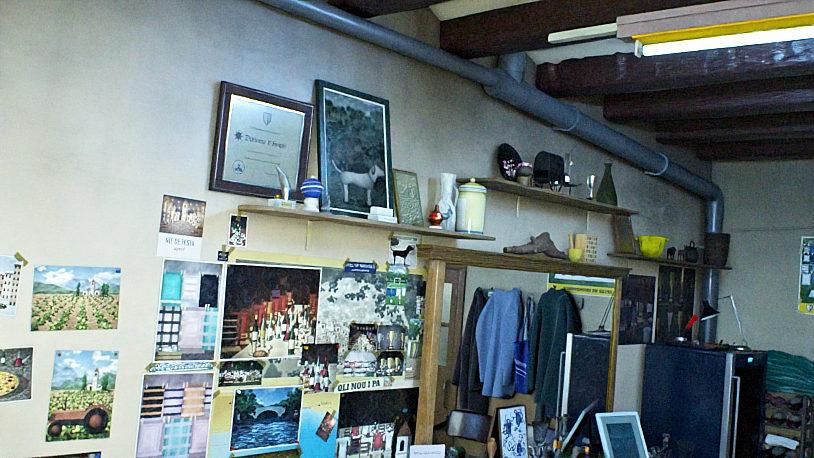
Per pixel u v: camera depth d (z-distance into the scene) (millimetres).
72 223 2030
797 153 4641
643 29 2486
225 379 2393
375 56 2847
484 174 3348
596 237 3907
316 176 2651
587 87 3462
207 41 2321
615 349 4135
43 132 1968
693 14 2374
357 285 2803
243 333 2439
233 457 2417
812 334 4714
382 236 2894
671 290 4793
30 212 1948
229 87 2350
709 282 5022
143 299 2186
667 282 4746
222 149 2345
